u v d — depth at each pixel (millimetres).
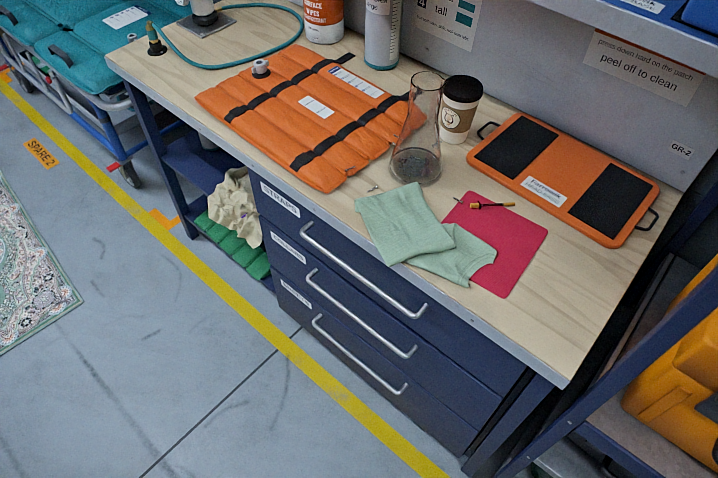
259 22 1549
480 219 1046
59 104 2043
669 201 1091
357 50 1451
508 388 1011
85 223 2189
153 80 1351
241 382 1745
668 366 801
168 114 2672
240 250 1878
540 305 921
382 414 1682
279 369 1778
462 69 1329
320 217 1097
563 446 1170
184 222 2039
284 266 1487
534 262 982
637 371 733
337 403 1704
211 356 1805
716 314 740
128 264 2053
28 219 2190
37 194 2297
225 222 1570
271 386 1738
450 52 1321
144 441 1611
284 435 1634
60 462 1560
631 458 880
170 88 1328
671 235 1218
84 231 2160
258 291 1981
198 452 1594
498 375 1006
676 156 1067
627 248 1006
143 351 1812
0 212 2214
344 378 1760
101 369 1764
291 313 1735
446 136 1185
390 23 1274
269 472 1560
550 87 1181
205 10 1480
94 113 2327
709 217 1119
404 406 1521
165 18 1823
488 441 1277
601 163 1147
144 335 1852
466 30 1244
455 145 1195
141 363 1782
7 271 2012
